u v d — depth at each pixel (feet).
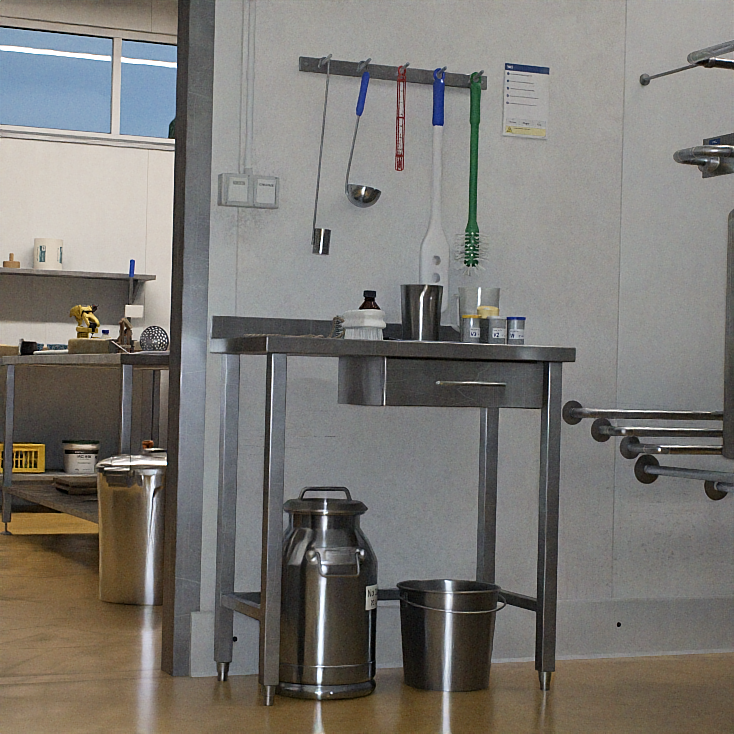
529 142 16.338
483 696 14.362
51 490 26.921
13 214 34.073
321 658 13.980
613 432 16.403
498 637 16.166
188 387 14.998
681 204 17.019
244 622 15.163
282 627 14.106
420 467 15.901
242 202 15.046
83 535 27.931
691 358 17.075
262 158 15.271
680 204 17.014
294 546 14.121
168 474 15.218
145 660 15.758
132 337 35.045
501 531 16.240
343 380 14.883
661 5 16.914
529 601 14.928
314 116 15.466
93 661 15.636
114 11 34.866
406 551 15.849
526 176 16.327
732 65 15.901
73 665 15.396
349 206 15.605
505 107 16.221
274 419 13.687
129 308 33.742
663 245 16.938
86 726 12.736
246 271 15.216
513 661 16.193
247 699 13.960
